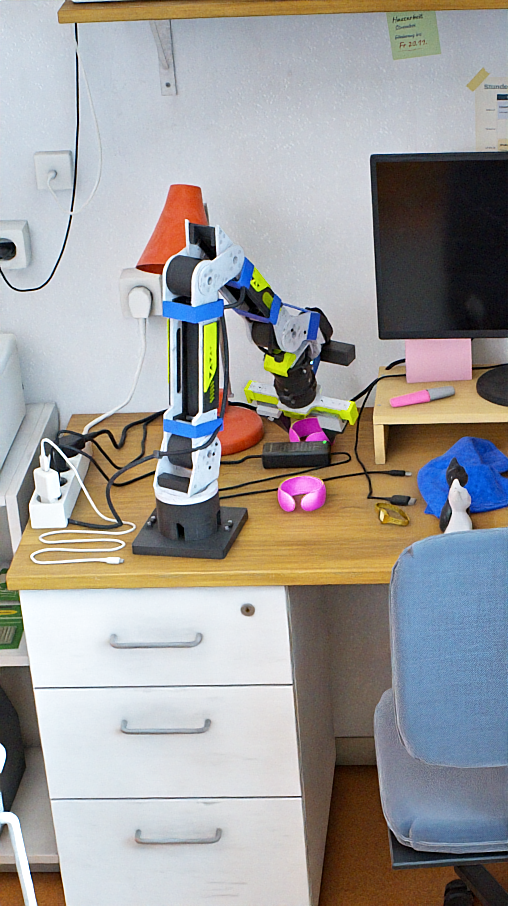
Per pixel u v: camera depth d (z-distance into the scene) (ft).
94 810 11.510
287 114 11.549
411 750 9.796
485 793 10.378
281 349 11.138
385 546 10.837
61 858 11.678
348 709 13.452
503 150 11.608
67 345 12.275
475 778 10.488
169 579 10.706
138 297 11.870
